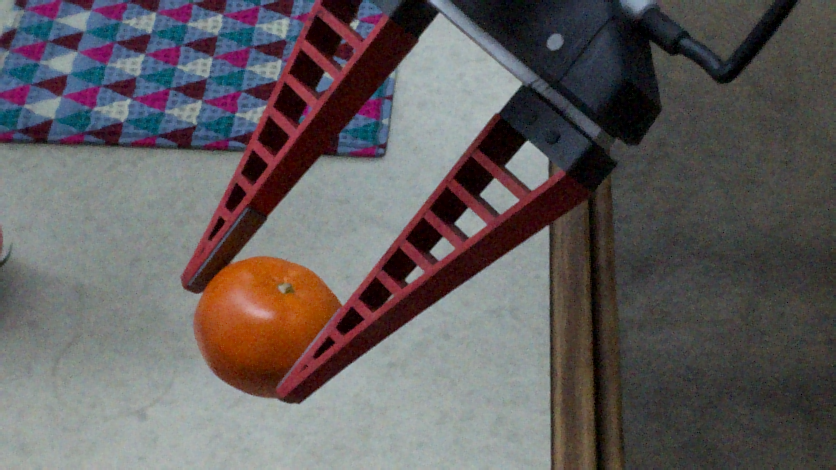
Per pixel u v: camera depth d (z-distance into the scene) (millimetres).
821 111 2122
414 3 558
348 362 542
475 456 796
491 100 984
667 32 506
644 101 509
